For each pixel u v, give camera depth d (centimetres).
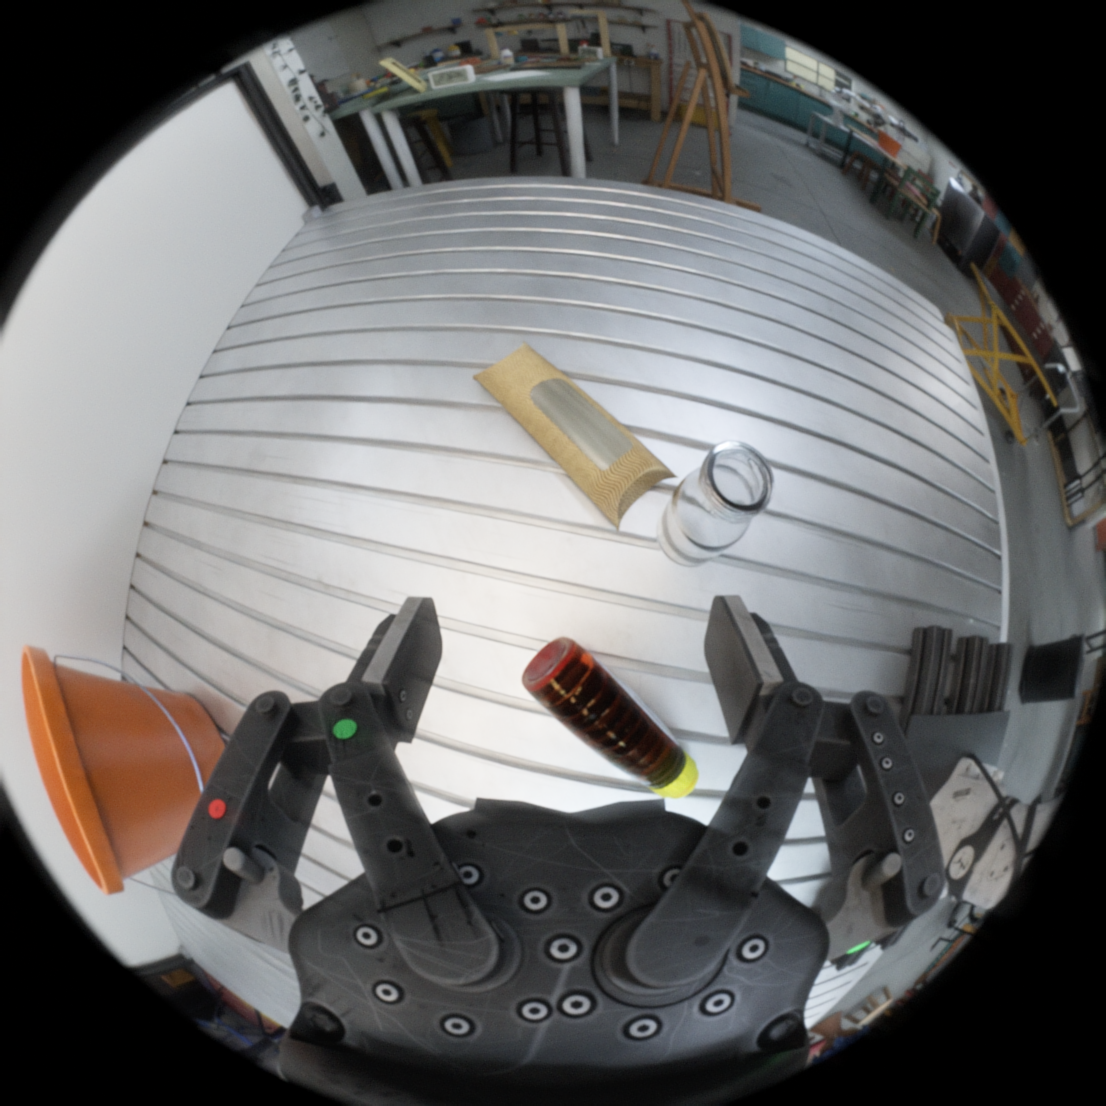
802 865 27.0
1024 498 89.8
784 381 37.4
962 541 31.0
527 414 36.6
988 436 32.7
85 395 25.3
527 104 196.2
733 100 133.7
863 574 32.6
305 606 37.8
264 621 39.2
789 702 7.0
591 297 41.7
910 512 33.6
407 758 33.9
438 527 37.9
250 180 34.6
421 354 42.3
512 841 5.3
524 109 191.4
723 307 40.0
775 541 34.3
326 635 37.0
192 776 27.2
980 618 28.6
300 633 38.6
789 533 34.3
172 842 20.4
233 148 24.2
